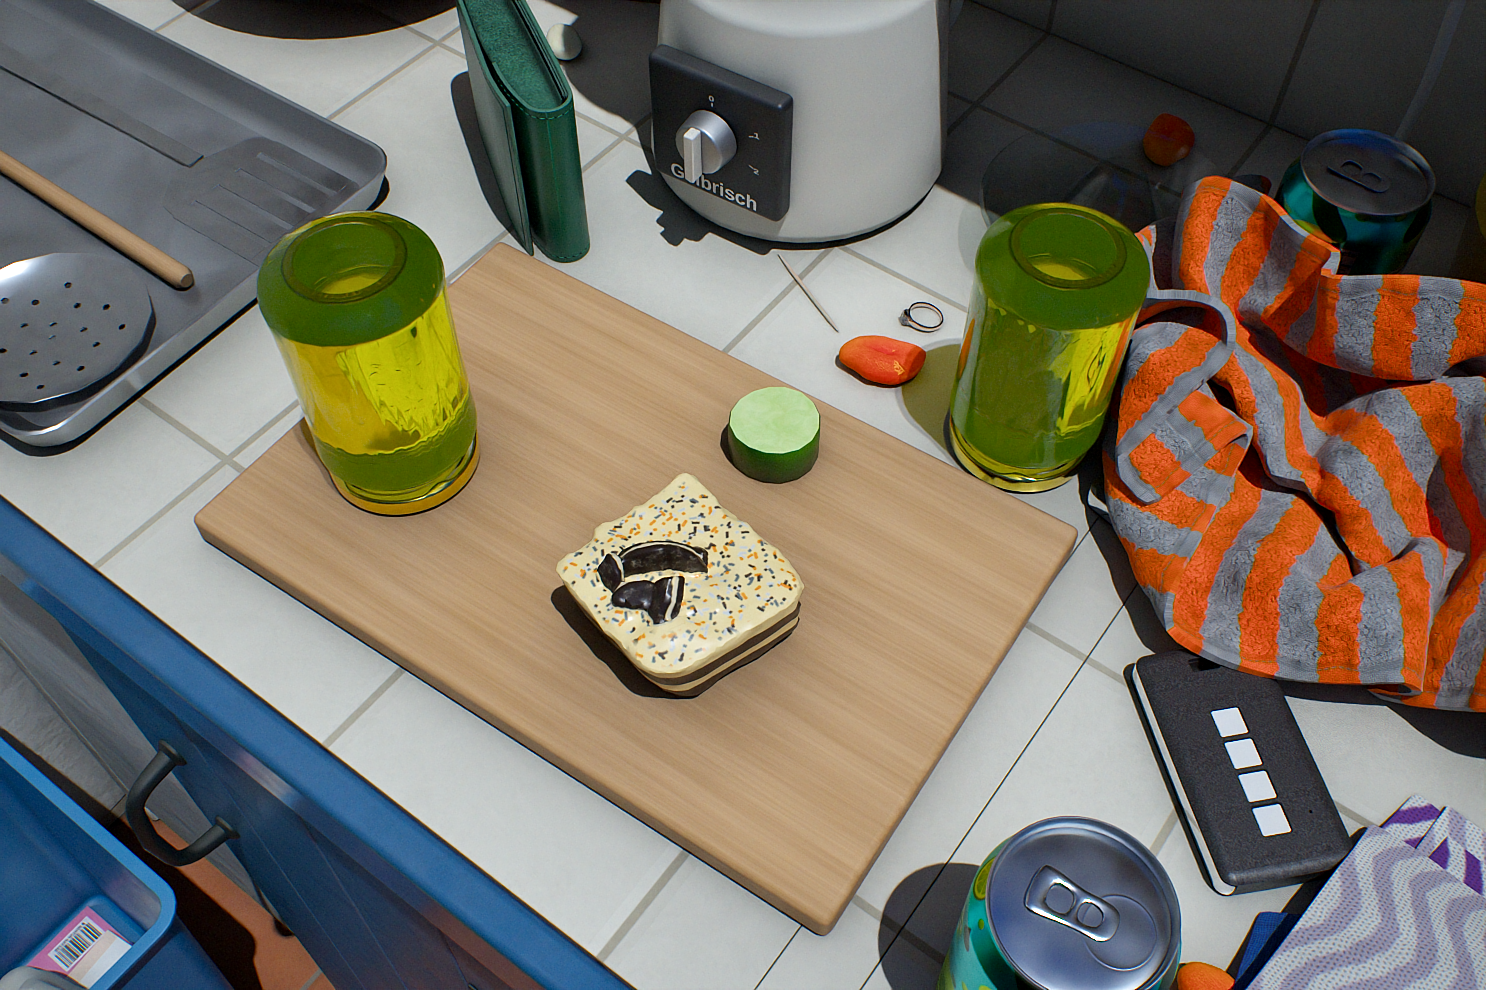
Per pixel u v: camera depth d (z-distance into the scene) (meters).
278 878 0.939
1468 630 0.577
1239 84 0.817
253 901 1.461
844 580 0.609
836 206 0.733
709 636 0.543
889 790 0.551
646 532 0.575
